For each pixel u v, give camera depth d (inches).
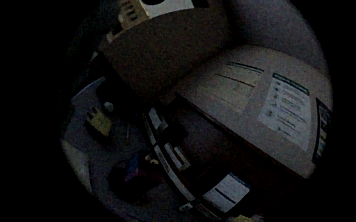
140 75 27.18
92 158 2.31
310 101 7.75
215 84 27.89
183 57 35.45
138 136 14.36
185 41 31.97
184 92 31.05
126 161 6.59
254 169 8.97
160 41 25.72
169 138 18.71
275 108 14.44
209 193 7.60
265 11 15.46
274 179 5.24
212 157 13.78
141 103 31.71
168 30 24.98
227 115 19.18
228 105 20.82
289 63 20.02
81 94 4.28
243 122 16.45
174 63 34.18
